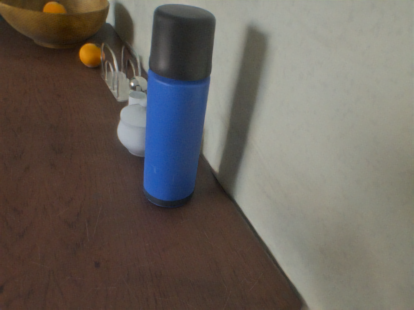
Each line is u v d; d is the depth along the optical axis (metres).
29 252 0.403
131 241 0.437
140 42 0.891
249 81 0.450
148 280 0.396
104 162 0.558
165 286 0.393
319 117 0.344
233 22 0.466
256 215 0.482
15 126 0.604
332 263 0.356
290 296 0.405
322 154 0.347
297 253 0.408
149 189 0.486
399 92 0.263
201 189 0.537
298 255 0.407
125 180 0.529
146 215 0.477
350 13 0.293
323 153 0.346
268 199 0.449
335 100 0.322
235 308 0.383
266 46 0.407
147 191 0.492
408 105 0.258
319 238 0.369
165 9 0.363
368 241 0.310
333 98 0.324
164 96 0.393
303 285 0.407
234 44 0.471
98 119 0.660
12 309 0.348
